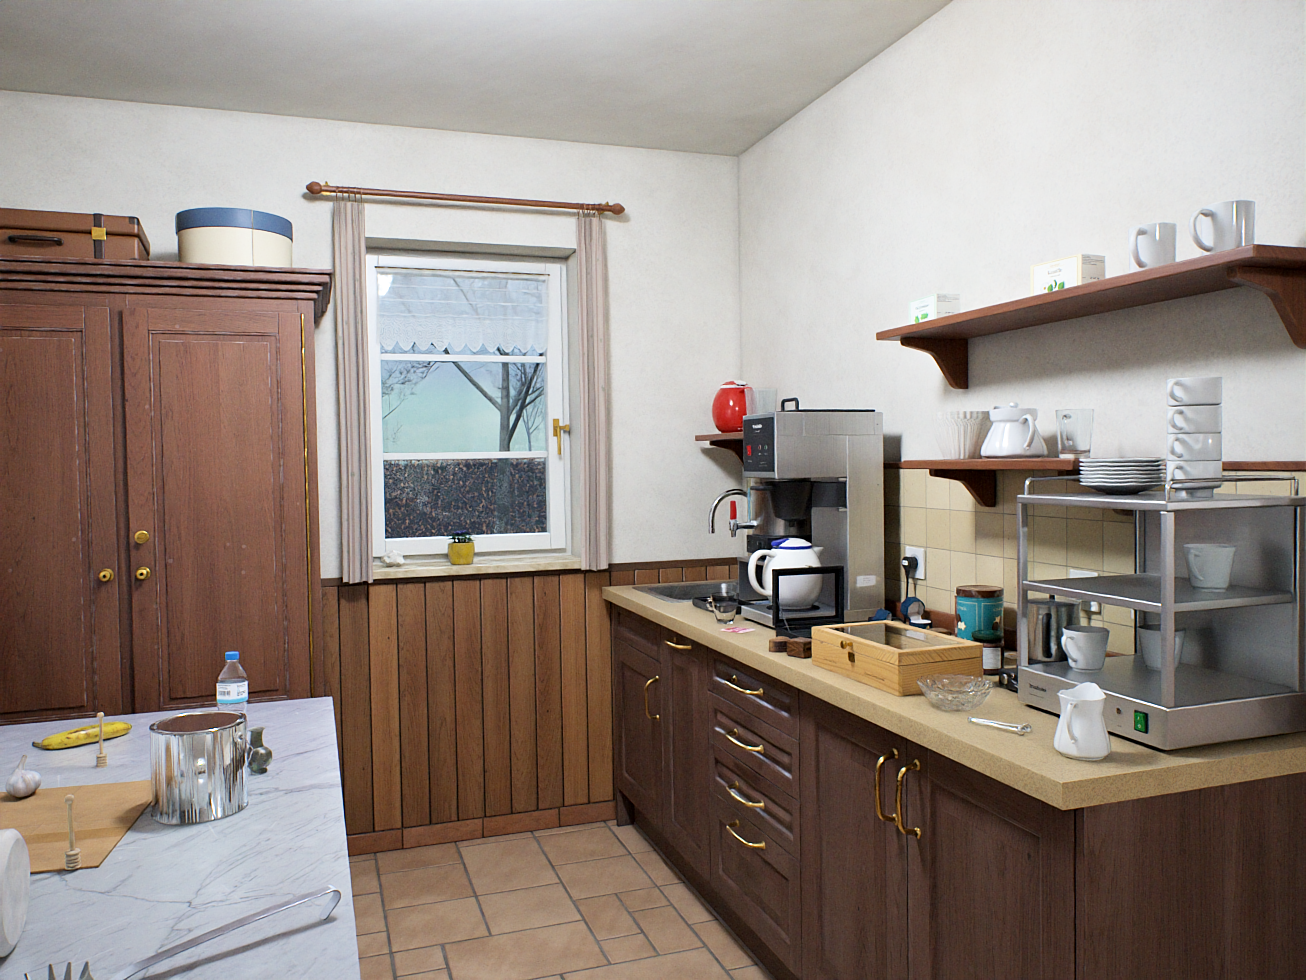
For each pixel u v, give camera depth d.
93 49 2.795
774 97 3.253
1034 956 1.554
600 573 3.742
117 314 2.720
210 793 1.677
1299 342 1.656
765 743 2.474
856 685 2.043
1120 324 2.074
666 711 3.156
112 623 2.714
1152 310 1.995
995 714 1.799
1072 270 1.995
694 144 3.727
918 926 1.845
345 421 3.352
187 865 1.495
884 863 1.965
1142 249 1.805
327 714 2.384
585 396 3.609
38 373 2.644
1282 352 1.730
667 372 3.816
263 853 1.537
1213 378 1.610
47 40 2.731
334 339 3.419
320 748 2.100
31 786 1.796
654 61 2.942
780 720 2.377
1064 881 1.478
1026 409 2.170
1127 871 1.464
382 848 3.504
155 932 1.282
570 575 3.705
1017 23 2.350
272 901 1.367
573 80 3.079
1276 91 1.729
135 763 2.014
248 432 2.816
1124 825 1.460
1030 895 1.558
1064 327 2.228
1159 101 1.965
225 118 3.291
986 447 2.210
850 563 2.774
